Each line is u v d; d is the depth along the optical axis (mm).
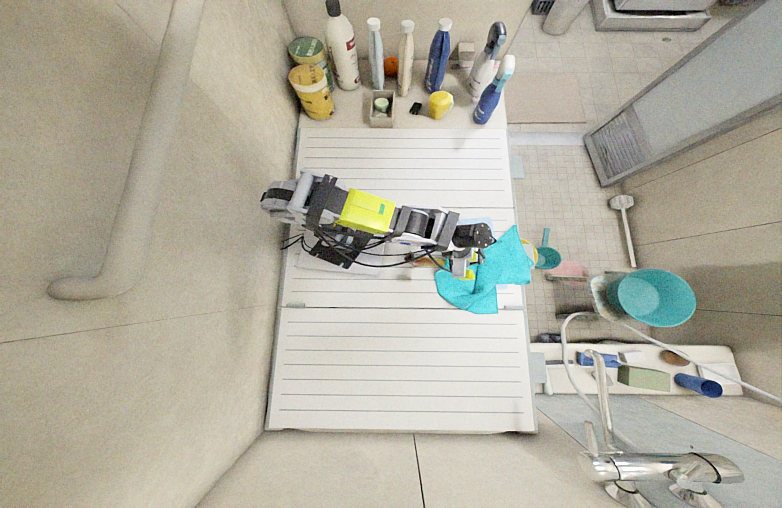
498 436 636
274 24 680
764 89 771
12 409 219
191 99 406
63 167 250
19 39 219
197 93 418
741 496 458
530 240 1319
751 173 881
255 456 553
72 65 256
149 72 336
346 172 791
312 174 338
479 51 875
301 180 334
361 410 644
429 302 703
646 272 964
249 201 574
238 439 546
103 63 283
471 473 509
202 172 432
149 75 336
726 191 946
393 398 650
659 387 851
